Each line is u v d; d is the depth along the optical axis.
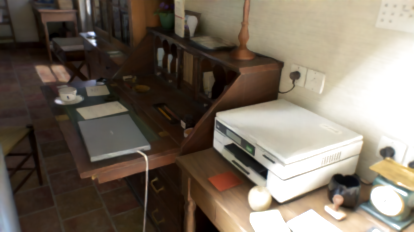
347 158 1.151
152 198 1.810
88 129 1.405
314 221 0.995
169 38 1.848
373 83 1.138
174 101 1.798
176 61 1.929
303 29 1.351
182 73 1.877
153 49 2.169
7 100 3.636
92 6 2.927
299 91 1.428
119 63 2.197
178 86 1.921
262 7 1.533
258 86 1.439
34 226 1.962
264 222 0.937
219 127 1.270
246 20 1.419
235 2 1.697
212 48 1.579
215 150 1.338
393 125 1.107
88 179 2.387
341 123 1.275
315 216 1.015
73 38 3.775
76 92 1.712
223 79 1.649
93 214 2.062
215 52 1.569
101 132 1.385
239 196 1.084
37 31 5.605
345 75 1.223
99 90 1.899
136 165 1.291
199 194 1.224
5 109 3.422
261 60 1.465
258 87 1.442
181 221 1.507
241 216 0.998
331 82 1.280
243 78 1.377
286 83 1.486
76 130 1.441
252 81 1.410
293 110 1.334
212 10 1.890
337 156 1.113
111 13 2.525
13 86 4.029
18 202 2.147
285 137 1.114
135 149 1.282
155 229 1.805
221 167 1.237
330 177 1.141
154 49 2.165
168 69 2.042
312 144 1.077
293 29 1.396
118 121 1.488
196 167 1.229
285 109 1.340
